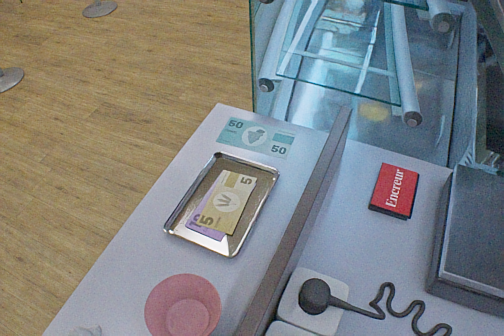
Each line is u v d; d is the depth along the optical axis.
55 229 1.750
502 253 0.482
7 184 1.949
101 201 1.853
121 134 2.167
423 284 0.534
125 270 0.570
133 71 2.584
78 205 1.841
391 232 0.595
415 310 0.509
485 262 0.475
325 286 0.466
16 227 1.762
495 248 0.488
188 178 0.687
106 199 1.860
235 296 0.538
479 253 0.485
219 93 2.375
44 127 2.243
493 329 0.480
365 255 0.571
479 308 0.490
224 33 2.867
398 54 0.791
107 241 1.700
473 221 0.519
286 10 0.949
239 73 2.508
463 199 0.546
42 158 2.068
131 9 3.239
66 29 3.076
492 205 0.535
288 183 0.670
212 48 2.729
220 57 2.646
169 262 0.577
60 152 2.093
